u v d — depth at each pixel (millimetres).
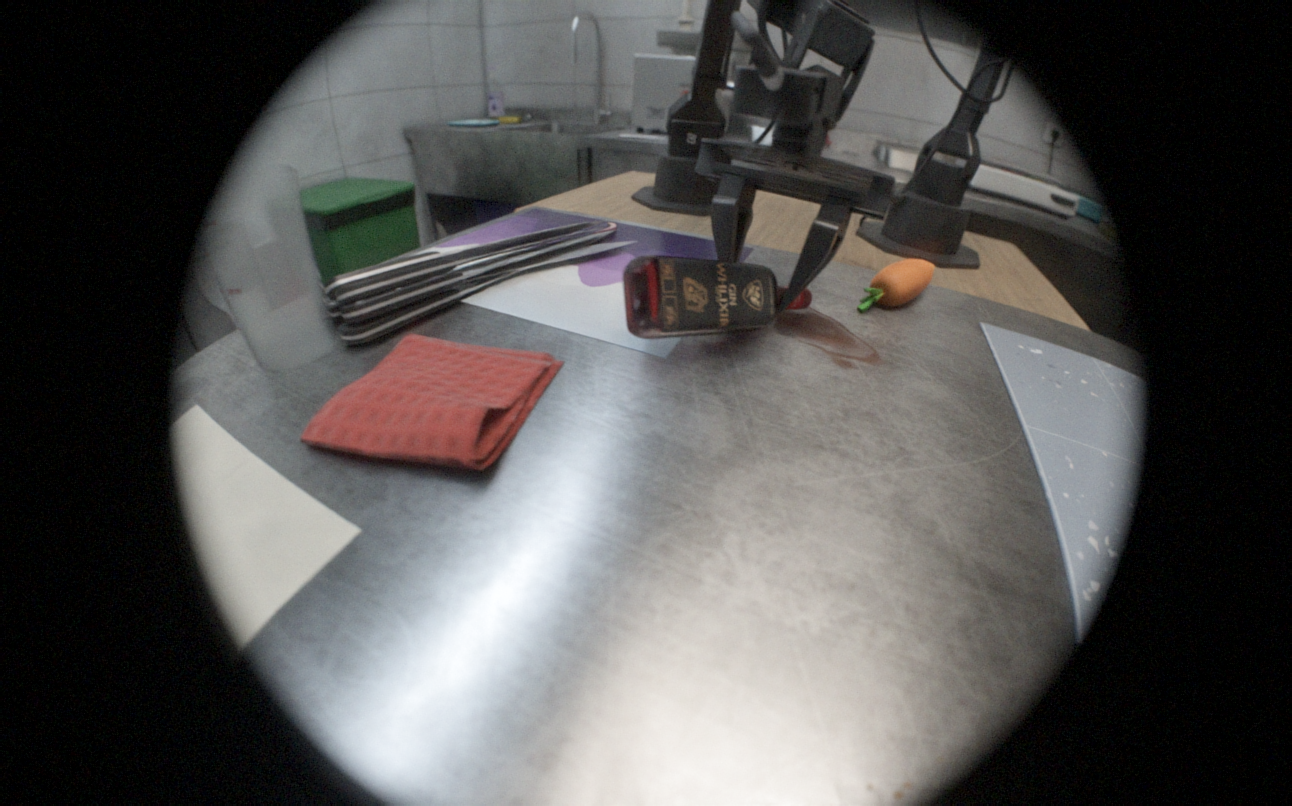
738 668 152
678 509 209
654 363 312
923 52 1422
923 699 142
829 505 216
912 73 1483
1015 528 206
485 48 2087
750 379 302
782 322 375
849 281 469
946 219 605
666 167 736
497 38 2032
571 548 188
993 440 264
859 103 1626
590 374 296
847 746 130
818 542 198
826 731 134
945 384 313
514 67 2095
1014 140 1447
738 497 217
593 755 127
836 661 154
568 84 2049
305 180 1534
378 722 126
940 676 148
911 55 1447
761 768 125
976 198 1121
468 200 2394
